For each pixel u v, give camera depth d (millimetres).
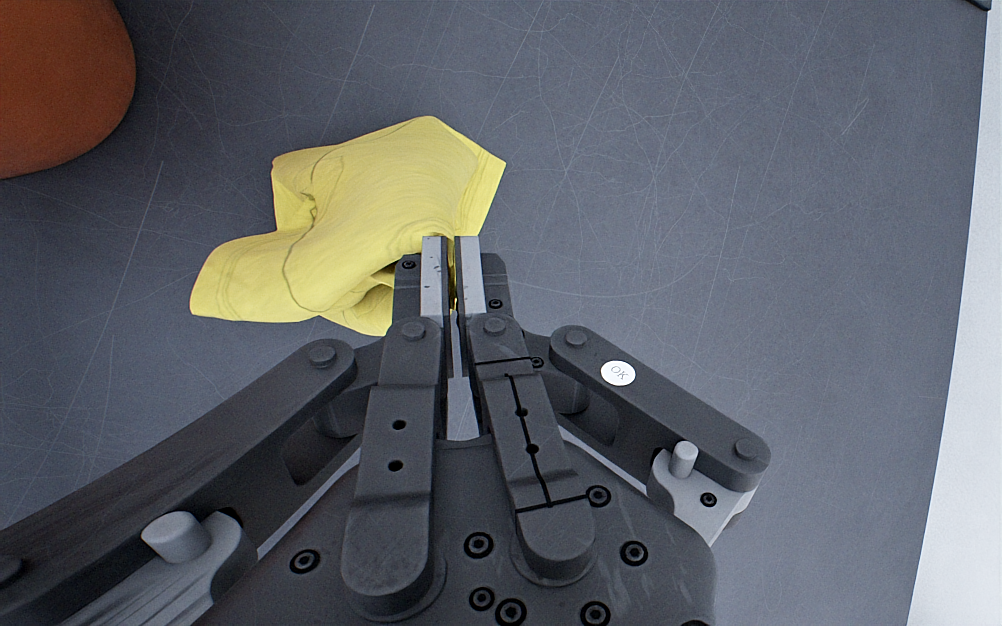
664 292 535
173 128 304
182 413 329
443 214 164
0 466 295
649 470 130
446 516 89
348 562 71
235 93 317
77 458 308
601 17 446
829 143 621
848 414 726
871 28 626
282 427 91
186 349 325
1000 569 1275
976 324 1296
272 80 326
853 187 655
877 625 882
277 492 94
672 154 512
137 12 291
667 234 525
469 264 140
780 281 617
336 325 374
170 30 298
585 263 483
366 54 353
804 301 643
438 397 108
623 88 471
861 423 746
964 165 778
